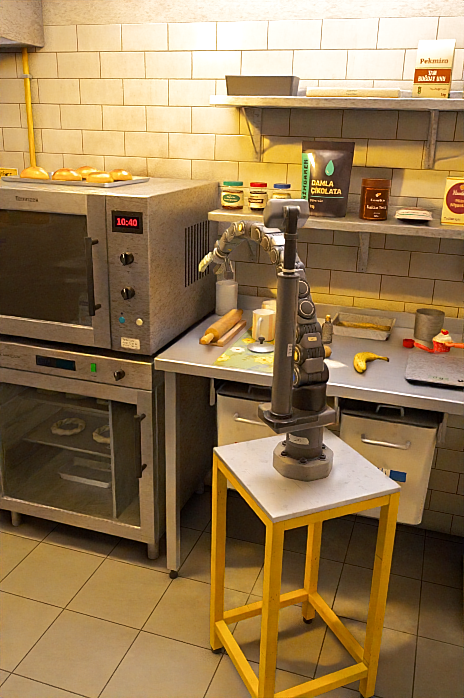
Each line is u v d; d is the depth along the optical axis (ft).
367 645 6.145
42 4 8.494
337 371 6.725
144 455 7.593
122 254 6.715
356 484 5.560
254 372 6.641
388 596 7.792
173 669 6.672
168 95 8.339
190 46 8.056
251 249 8.500
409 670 6.736
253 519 9.242
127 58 8.358
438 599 7.764
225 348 7.325
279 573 5.279
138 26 8.184
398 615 7.492
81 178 7.702
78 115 8.823
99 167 8.966
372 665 6.180
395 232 7.108
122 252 6.828
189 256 7.823
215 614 6.683
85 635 7.082
